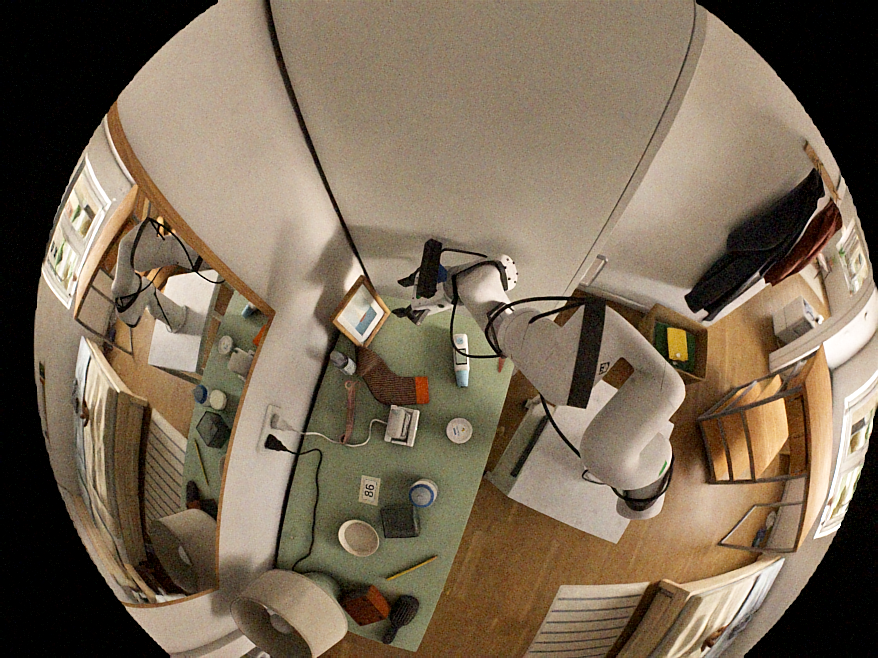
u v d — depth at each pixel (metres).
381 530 0.788
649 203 1.074
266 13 0.151
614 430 0.387
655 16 0.105
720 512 1.444
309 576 0.670
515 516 1.522
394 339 0.933
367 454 0.846
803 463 0.656
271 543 0.735
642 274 1.520
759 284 1.080
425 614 0.709
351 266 0.920
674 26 0.102
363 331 0.899
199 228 0.338
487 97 0.350
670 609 1.041
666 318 1.666
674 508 1.489
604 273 1.645
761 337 1.792
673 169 0.856
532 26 0.212
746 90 0.292
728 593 0.802
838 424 0.784
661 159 0.845
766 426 1.143
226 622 0.404
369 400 0.886
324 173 0.585
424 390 0.890
